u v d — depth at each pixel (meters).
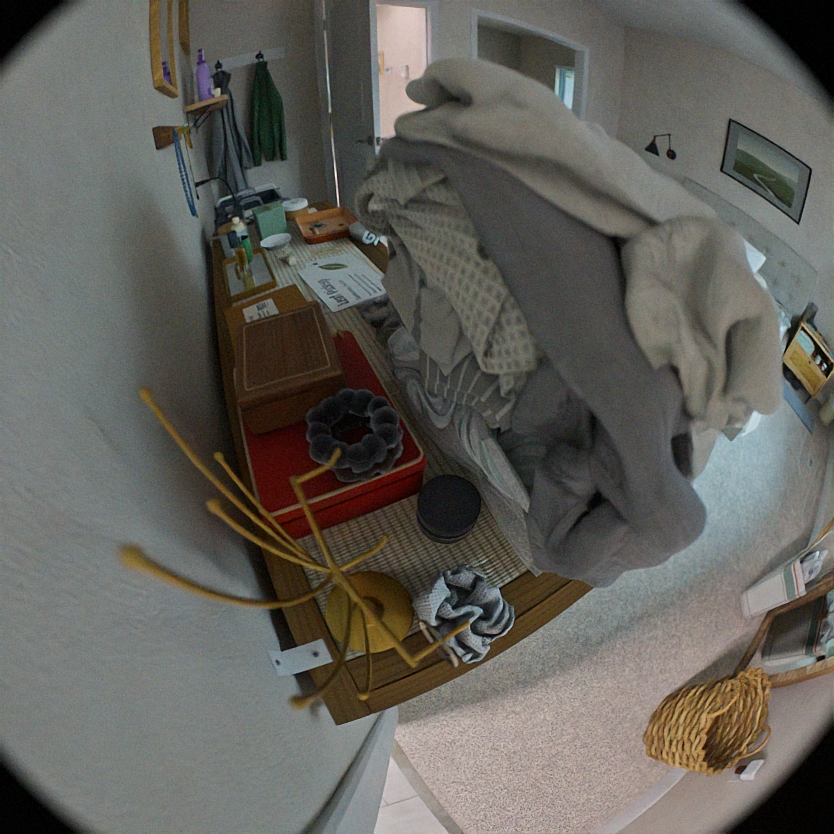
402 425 0.392
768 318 0.091
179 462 0.282
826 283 1.071
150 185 0.352
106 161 0.186
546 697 0.769
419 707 0.786
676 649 0.772
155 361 0.294
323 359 0.370
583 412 0.165
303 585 0.351
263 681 0.217
